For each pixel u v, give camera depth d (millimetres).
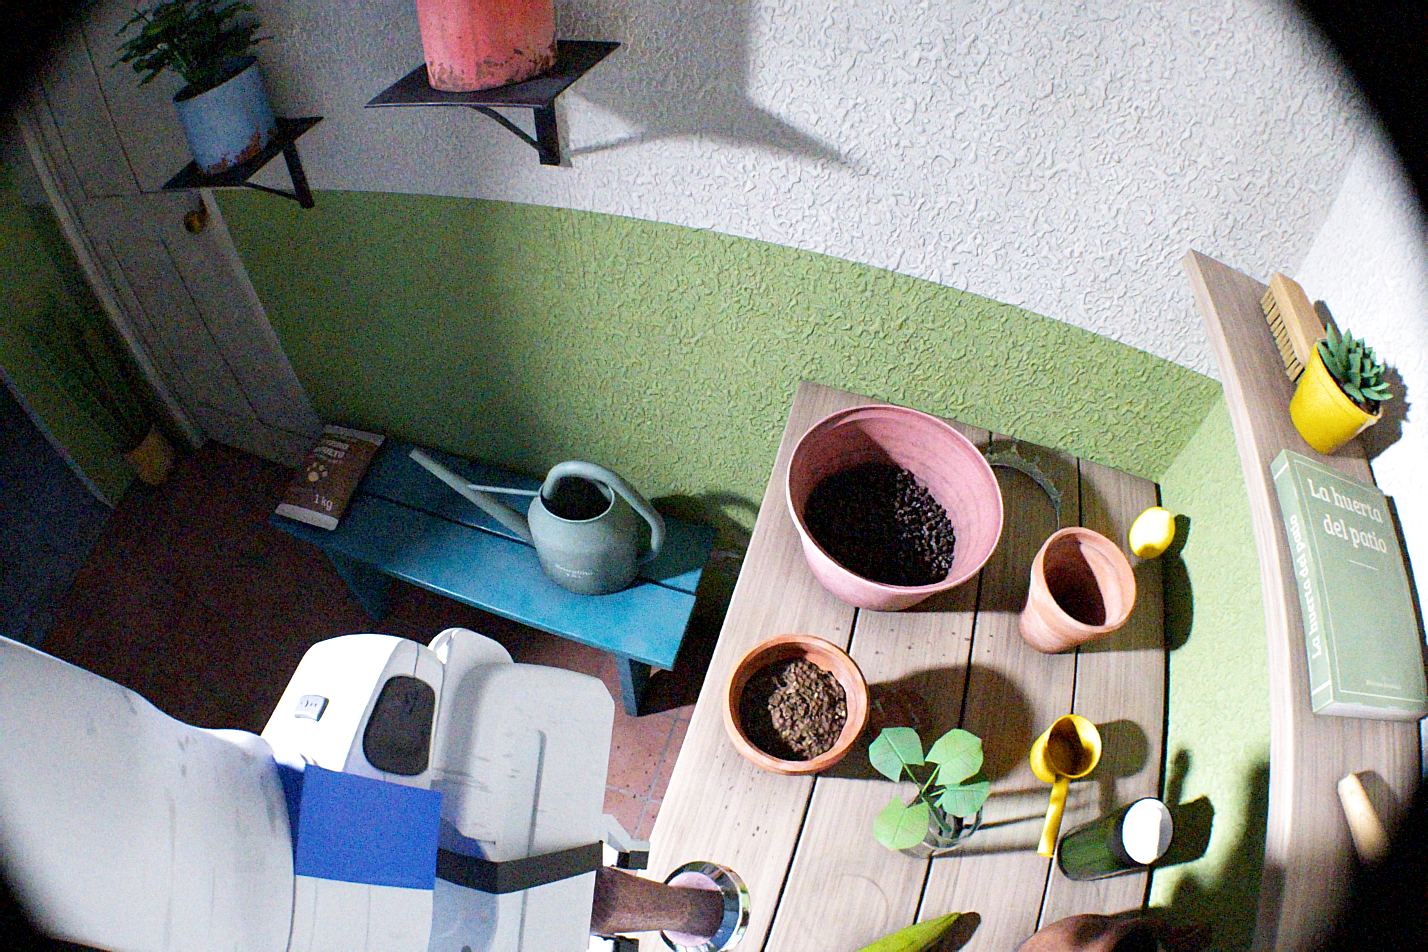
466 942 200
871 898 574
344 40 677
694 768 652
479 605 1215
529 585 1230
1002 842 597
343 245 997
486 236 910
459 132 773
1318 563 309
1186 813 551
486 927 198
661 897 299
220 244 1151
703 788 641
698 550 1276
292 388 1417
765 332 910
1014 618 740
